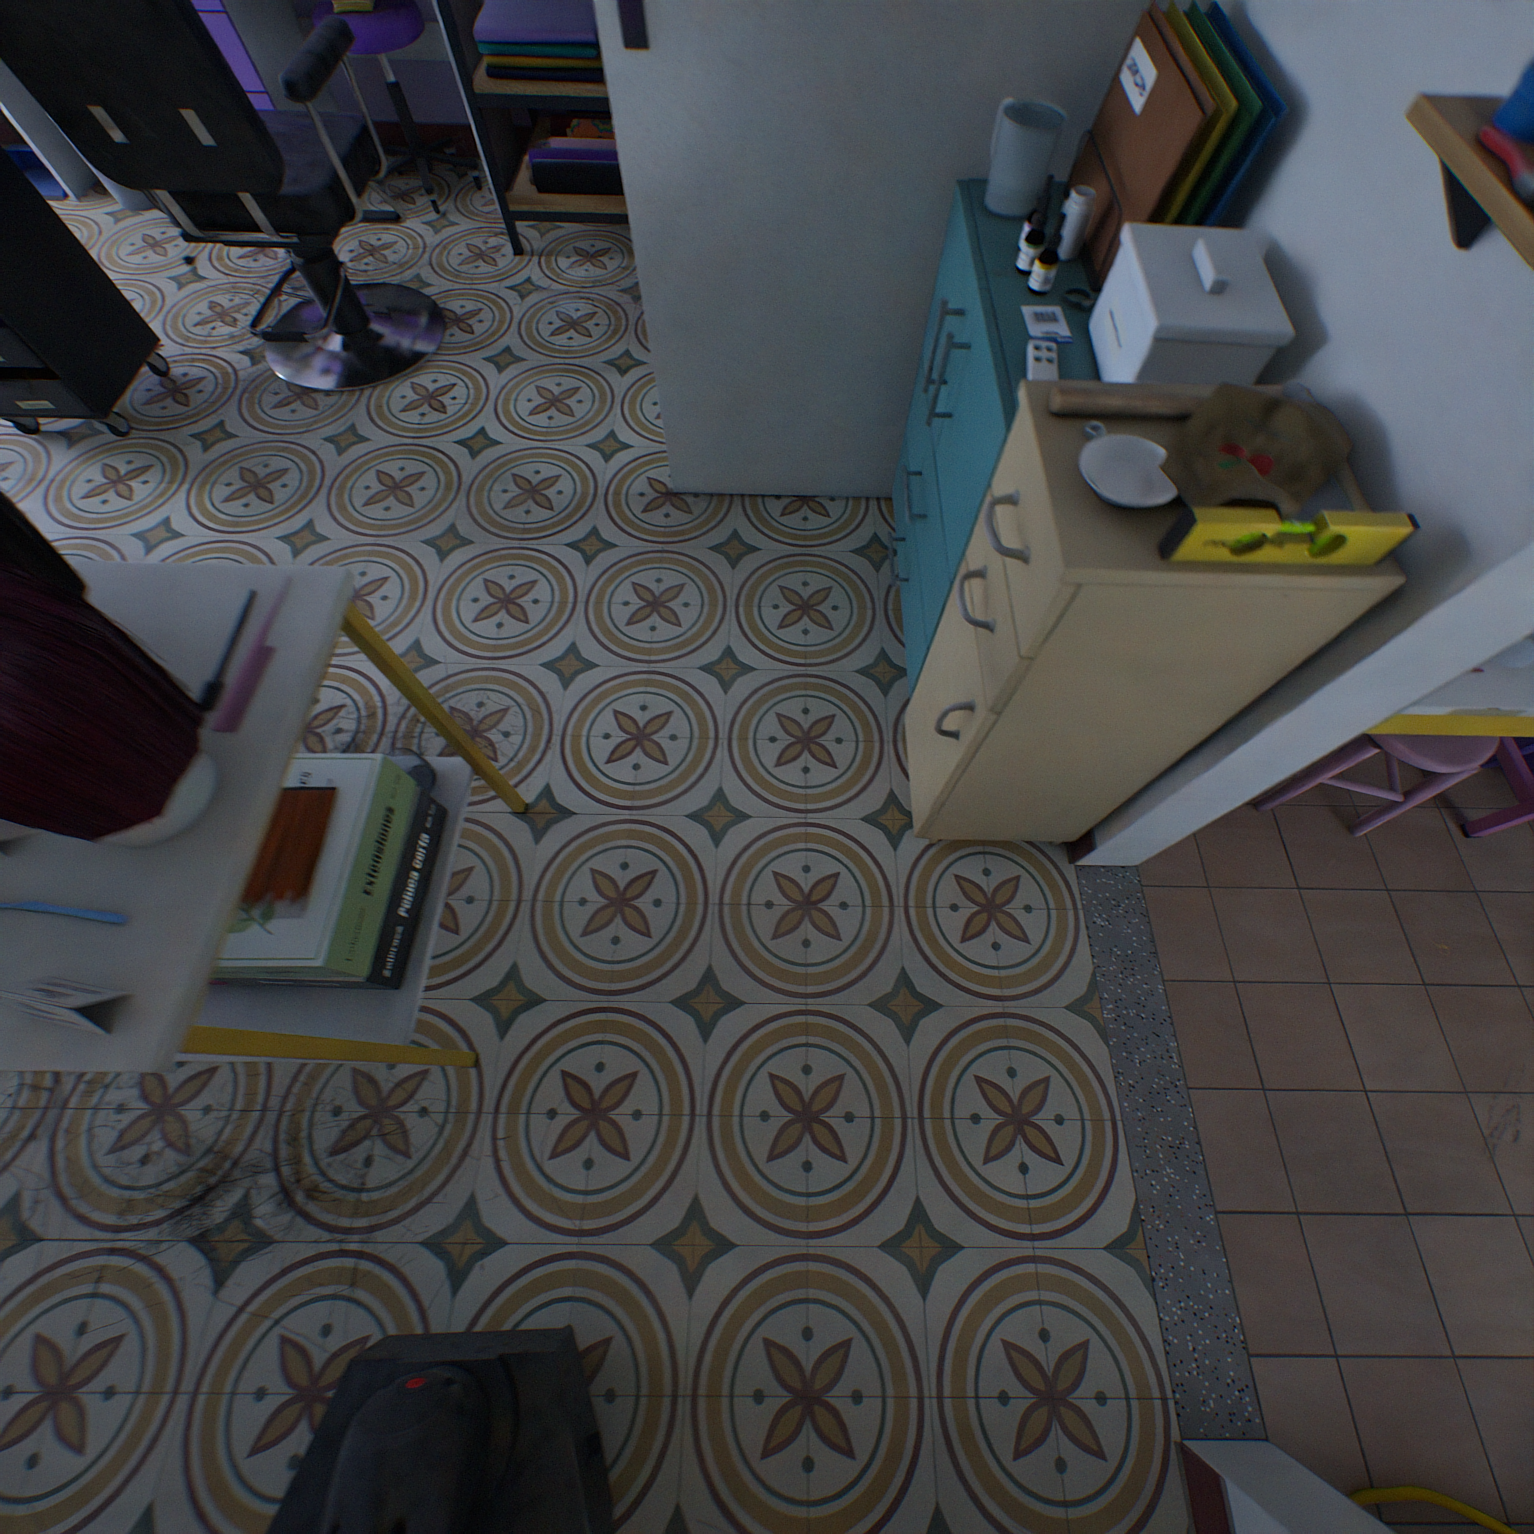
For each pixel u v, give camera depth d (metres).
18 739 0.497
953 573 1.188
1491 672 0.979
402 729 1.595
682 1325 1.115
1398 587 0.720
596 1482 0.956
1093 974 1.379
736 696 1.655
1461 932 1.434
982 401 1.035
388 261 2.435
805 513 1.931
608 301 2.357
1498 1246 1.188
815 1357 1.101
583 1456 0.944
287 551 1.827
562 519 1.900
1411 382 0.709
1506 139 0.521
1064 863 1.483
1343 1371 1.107
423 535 1.863
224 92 1.445
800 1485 1.033
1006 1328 1.123
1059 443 0.766
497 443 2.032
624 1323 1.115
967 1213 1.193
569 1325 1.113
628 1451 1.046
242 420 2.051
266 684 0.765
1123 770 1.113
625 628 1.738
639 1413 1.066
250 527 1.862
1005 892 1.452
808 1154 1.227
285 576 0.834
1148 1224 1.191
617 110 1.177
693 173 1.258
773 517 1.921
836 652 1.719
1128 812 1.261
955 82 1.140
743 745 1.595
